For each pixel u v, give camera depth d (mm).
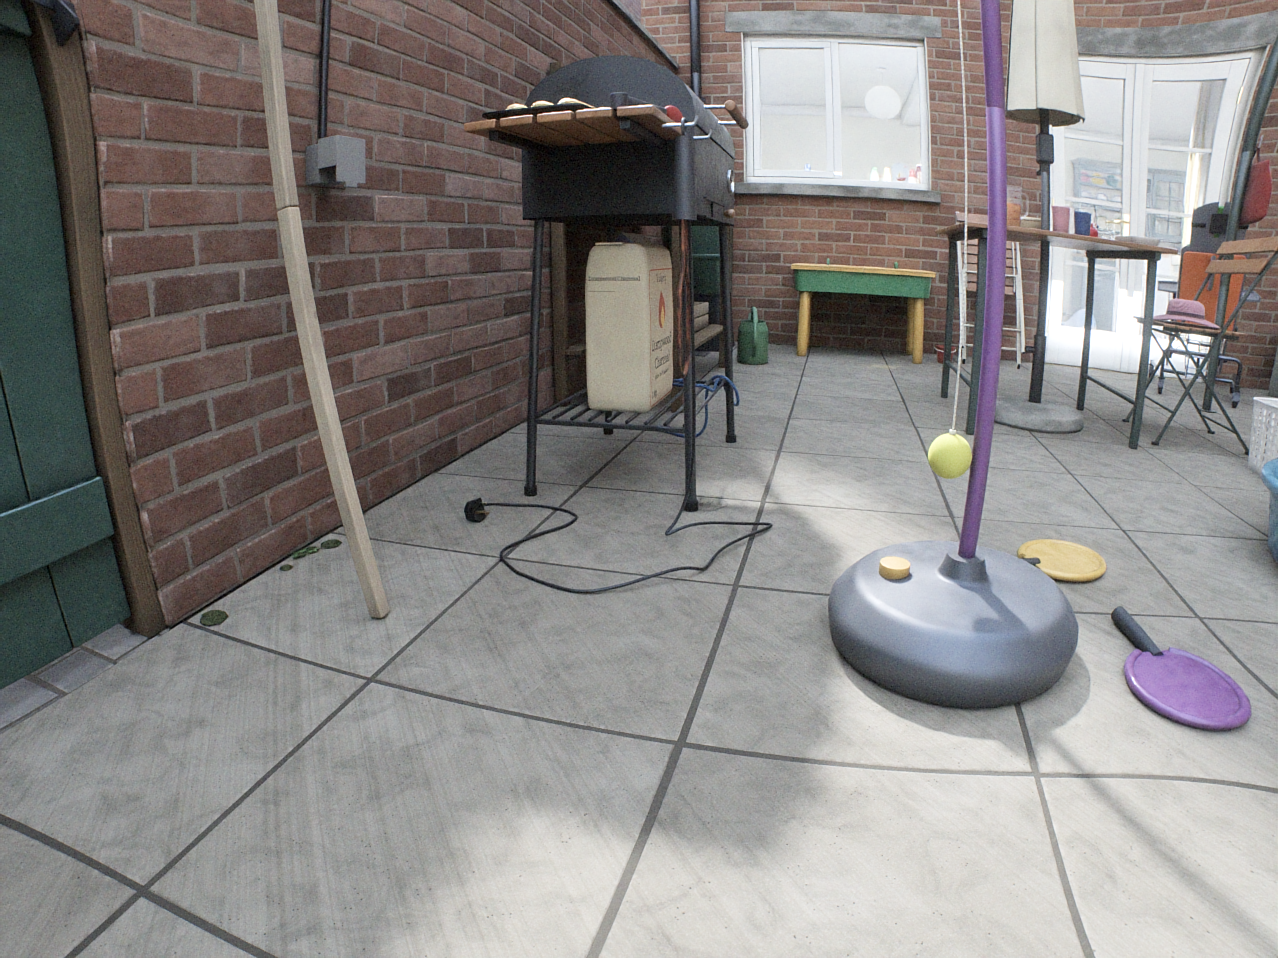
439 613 1163
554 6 2329
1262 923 499
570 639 1085
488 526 1540
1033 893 548
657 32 4132
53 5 726
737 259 4456
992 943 503
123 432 947
